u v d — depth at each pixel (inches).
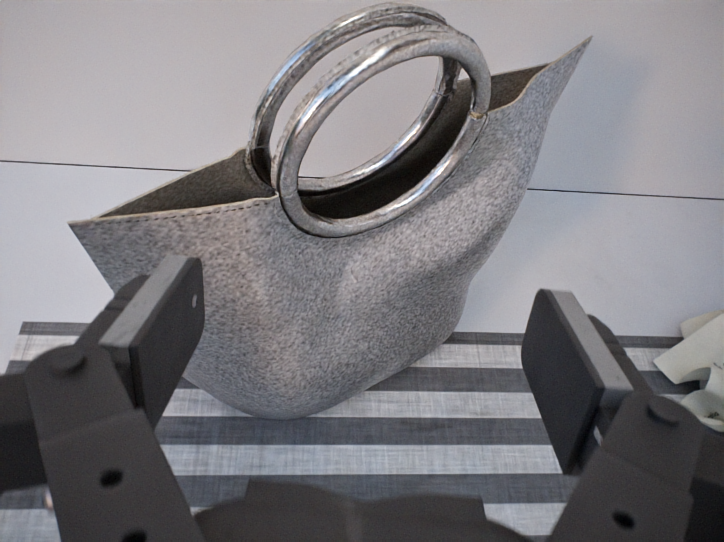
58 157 22.39
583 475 2.65
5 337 18.57
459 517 2.69
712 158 23.47
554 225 23.94
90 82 19.22
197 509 16.39
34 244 20.58
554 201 24.69
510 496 17.60
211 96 19.89
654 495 2.58
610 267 23.05
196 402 18.08
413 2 16.94
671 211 25.17
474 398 19.24
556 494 17.80
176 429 17.55
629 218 24.65
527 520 17.27
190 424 17.69
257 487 2.74
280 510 2.59
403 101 20.32
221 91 19.71
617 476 2.66
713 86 20.09
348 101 20.25
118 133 21.33
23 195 21.69
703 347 20.19
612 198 25.19
